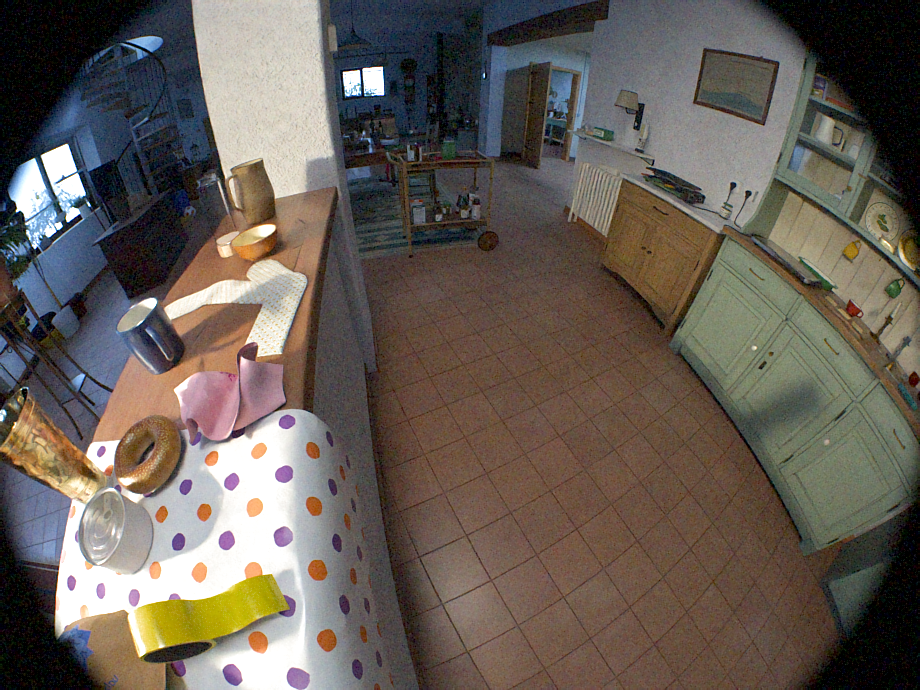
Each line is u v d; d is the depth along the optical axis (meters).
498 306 2.078
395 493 1.230
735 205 1.420
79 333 1.961
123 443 0.240
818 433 0.857
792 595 0.729
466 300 2.115
